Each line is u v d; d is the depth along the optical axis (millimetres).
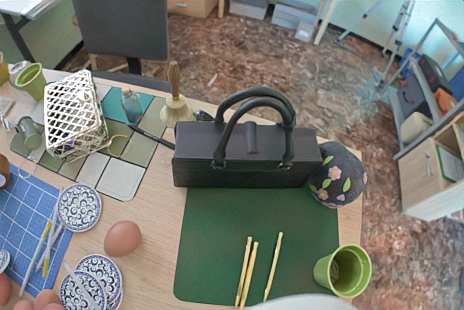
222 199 440
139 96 549
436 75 1088
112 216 408
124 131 498
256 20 2125
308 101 1605
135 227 362
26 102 524
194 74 1635
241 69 1702
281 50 1887
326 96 1656
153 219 414
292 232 417
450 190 838
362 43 2216
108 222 401
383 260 1079
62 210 380
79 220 383
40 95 516
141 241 392
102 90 553
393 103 1567
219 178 409
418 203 1063
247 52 1820
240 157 349
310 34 1930
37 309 255
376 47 2211
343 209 450
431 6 1421
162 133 502
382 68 2012
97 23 733
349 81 1794
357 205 456
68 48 1603
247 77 1663
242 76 1664
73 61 1664
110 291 328
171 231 407
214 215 424
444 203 957
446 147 1032
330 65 1871
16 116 499
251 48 1855
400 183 1341
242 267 374
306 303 105
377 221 1198
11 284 306
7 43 984
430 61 1176
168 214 421
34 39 1204
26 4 629
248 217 426
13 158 439
